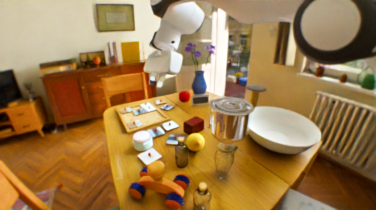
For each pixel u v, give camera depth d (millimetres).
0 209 233
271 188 355
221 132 309
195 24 428
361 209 778
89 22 1884
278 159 455
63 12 1643
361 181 1005
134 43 2110
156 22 2436
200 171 425
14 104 1441
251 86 1768
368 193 879
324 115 1210
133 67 2096
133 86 1248
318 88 1329
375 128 927
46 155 1384
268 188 356
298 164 425
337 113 1206
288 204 419
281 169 414
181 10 379
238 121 289
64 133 1821
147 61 560
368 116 930
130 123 660
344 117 1060
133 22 2215
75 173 1213
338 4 118
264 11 243
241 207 313
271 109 654
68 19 1712
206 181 391
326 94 1187
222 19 2578
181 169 433
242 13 275
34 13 1439
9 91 1405
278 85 1728
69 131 1876
